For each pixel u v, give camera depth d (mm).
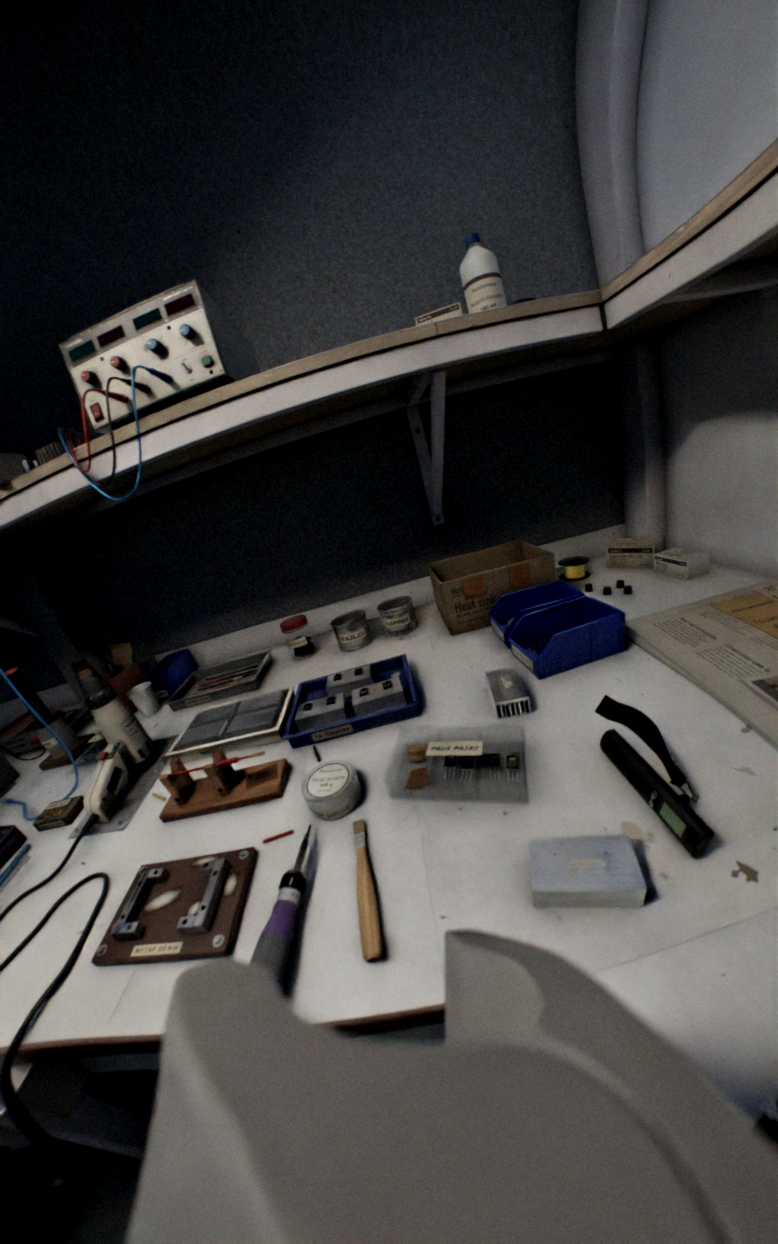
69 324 730
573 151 646
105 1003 281
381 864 364
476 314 489
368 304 768
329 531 969
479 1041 55
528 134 632
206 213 667
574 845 296
